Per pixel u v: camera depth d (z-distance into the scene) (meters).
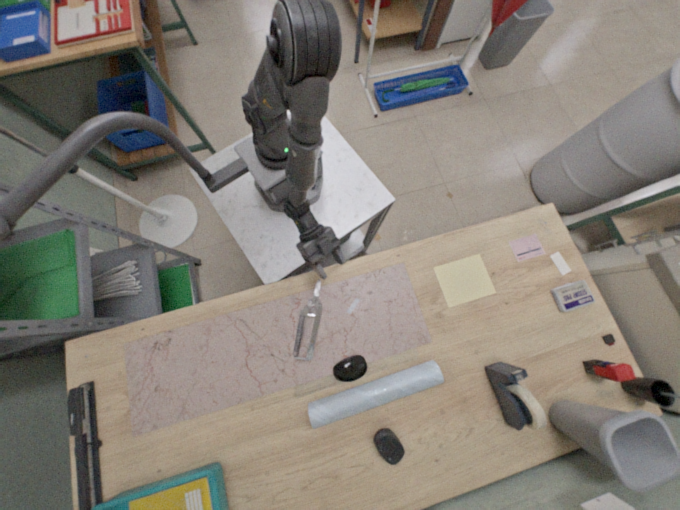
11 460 0.728
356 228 0.812
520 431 0.604
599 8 1.999
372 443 0.595
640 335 0.646
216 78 1.777
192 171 0.823
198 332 0.648
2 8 0.847
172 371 0.625
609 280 0.684
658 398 0.578
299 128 0.311
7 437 0.734
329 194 0.809
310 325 0.655
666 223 1.292
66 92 1.304
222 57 1.824
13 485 0.716
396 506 0.565
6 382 0.767
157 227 1.463
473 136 1.685
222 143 1.649
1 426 0.728
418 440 0.597
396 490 0.573
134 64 1.588
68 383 0.617
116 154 1.551
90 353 0.635
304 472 0.579
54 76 1.255
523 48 1.881
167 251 1.157
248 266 1.454
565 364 0.642
